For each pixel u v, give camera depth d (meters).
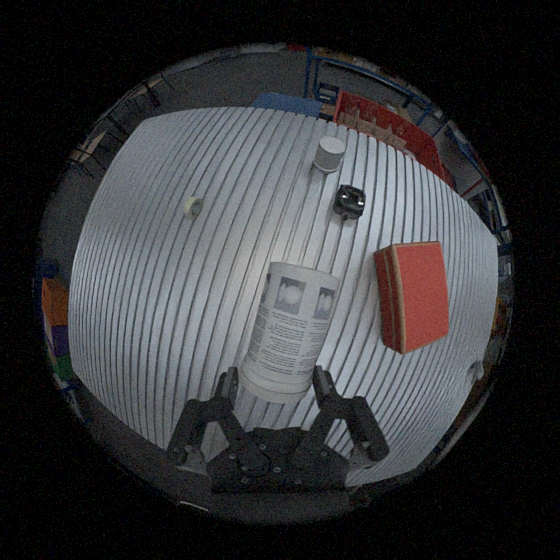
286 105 0.693
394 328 0.354
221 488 0.051
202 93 1.327
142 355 0.434
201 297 0.434
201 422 0.112
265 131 0.445
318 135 0.440
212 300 0.432
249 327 0.428
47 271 1.045
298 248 0.430
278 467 0.069
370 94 1.263
